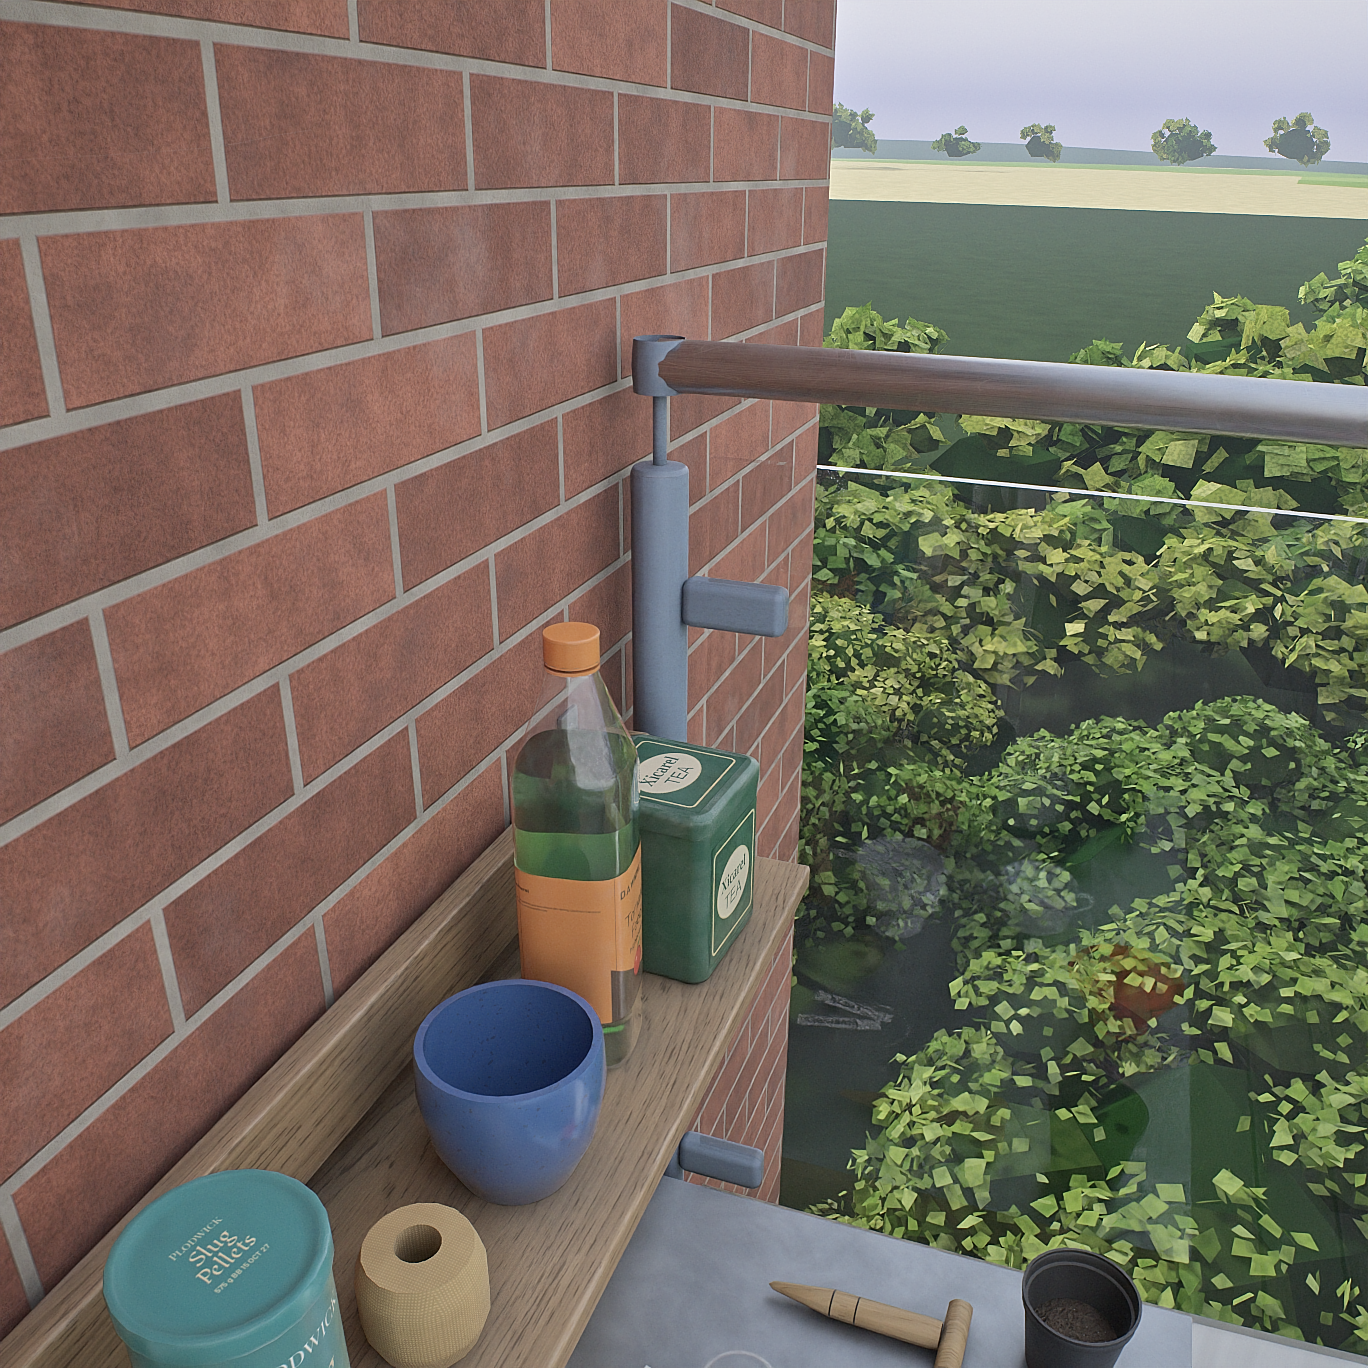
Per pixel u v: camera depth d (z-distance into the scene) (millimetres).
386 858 745
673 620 1014
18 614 460
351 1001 694
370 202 633
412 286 682
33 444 455
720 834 841
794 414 1511
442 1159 669
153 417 512
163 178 495
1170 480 40956
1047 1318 1028
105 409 486
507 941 861
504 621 850
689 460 1167
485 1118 631
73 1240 530
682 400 1125
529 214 798
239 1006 625
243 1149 596
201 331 531
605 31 862
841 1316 1060
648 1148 724
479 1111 629
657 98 968
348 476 652
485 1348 596
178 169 502
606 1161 714
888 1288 1104
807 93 1368
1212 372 46639
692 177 1067
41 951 493
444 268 710
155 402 511
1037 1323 976
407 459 704
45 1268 515
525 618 881
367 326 647
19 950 482
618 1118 747
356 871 715
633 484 977
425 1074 647
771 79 1237
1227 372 45180
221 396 549
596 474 964
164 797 552
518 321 806
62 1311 497
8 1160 489
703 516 1231
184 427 530
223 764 588
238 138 533
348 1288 628
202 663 564
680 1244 1150
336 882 696
